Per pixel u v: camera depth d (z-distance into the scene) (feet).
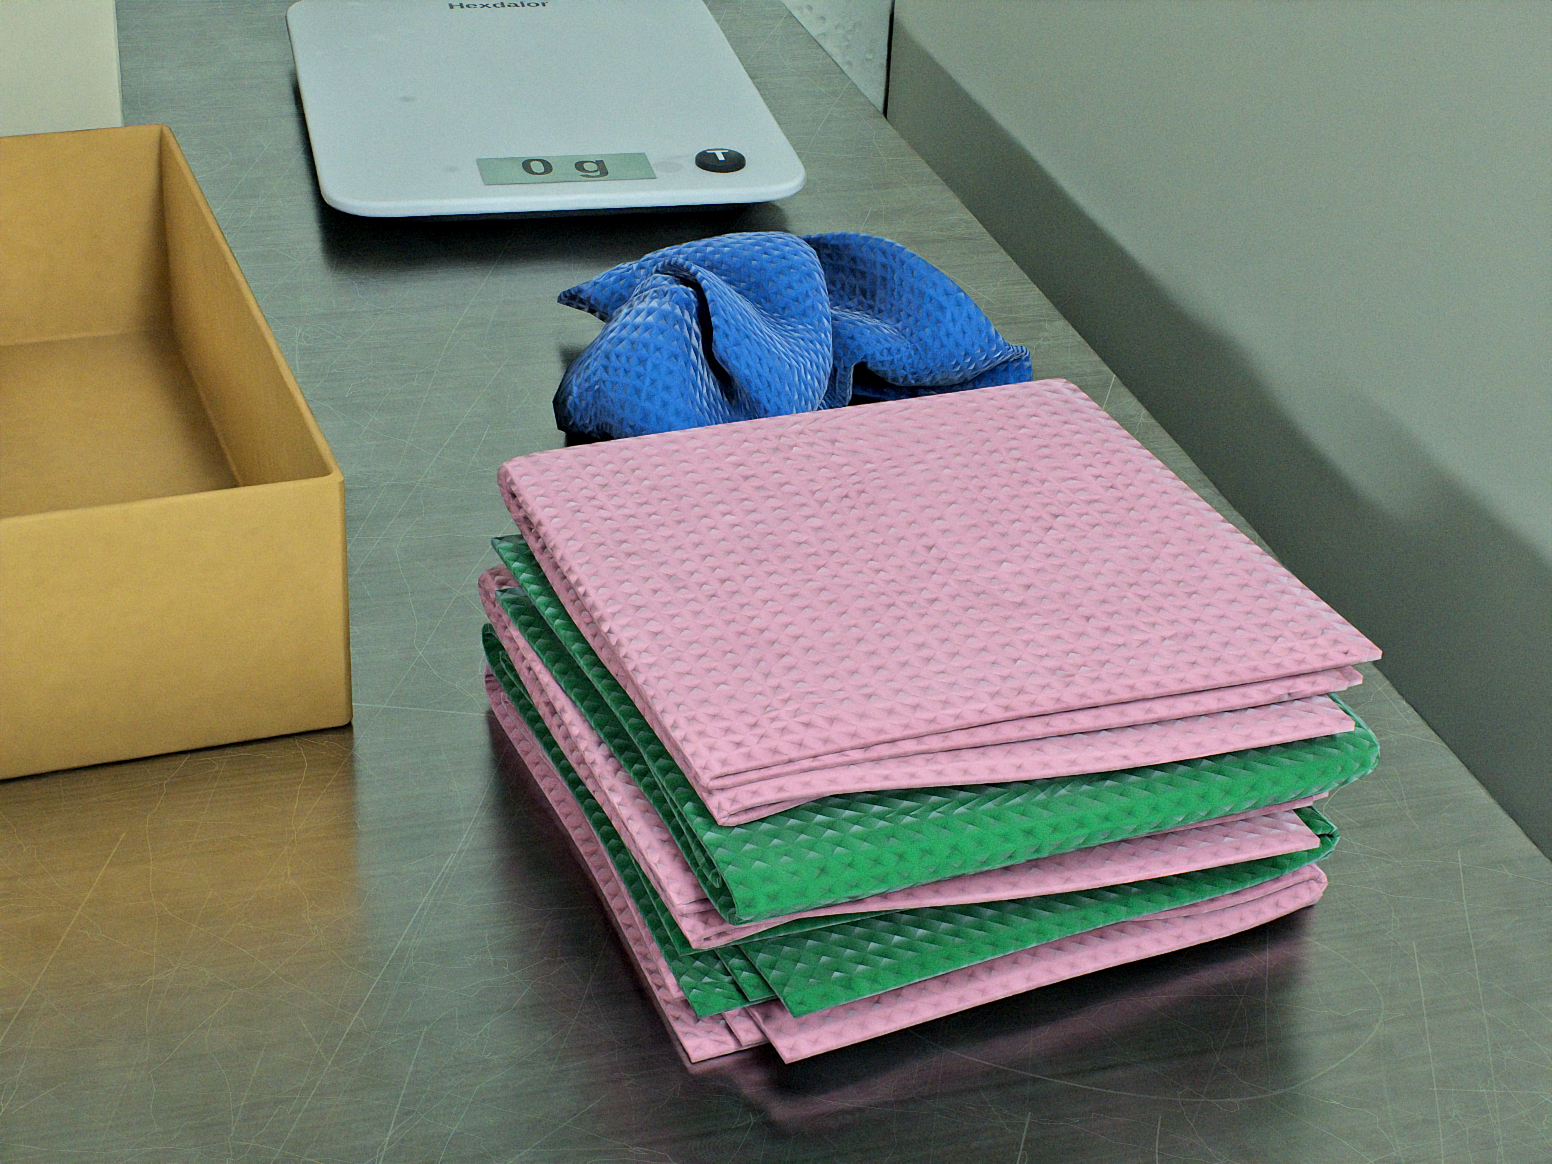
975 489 2.183
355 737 2.243
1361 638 2.016
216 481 2.585
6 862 2.075
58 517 2.071
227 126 3.391
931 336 2.732
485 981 1.981
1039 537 2.120
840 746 1.863
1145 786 1.917
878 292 2.801
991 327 2.721
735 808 1.829
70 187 2.759
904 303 2.764
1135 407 2.840
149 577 2.123
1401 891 2.131
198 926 2.019
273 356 2.326
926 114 4.281
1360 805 2.231
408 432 2.712
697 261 2.767
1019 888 1.919
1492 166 2.722
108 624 2.130
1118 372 3.667
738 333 2.604
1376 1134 1.886
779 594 2.026
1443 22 2.783
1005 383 2.815
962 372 2.755
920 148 4.324
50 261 2.789
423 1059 1.904
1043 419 2.296
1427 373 2.887
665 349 2.603
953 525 2.130
